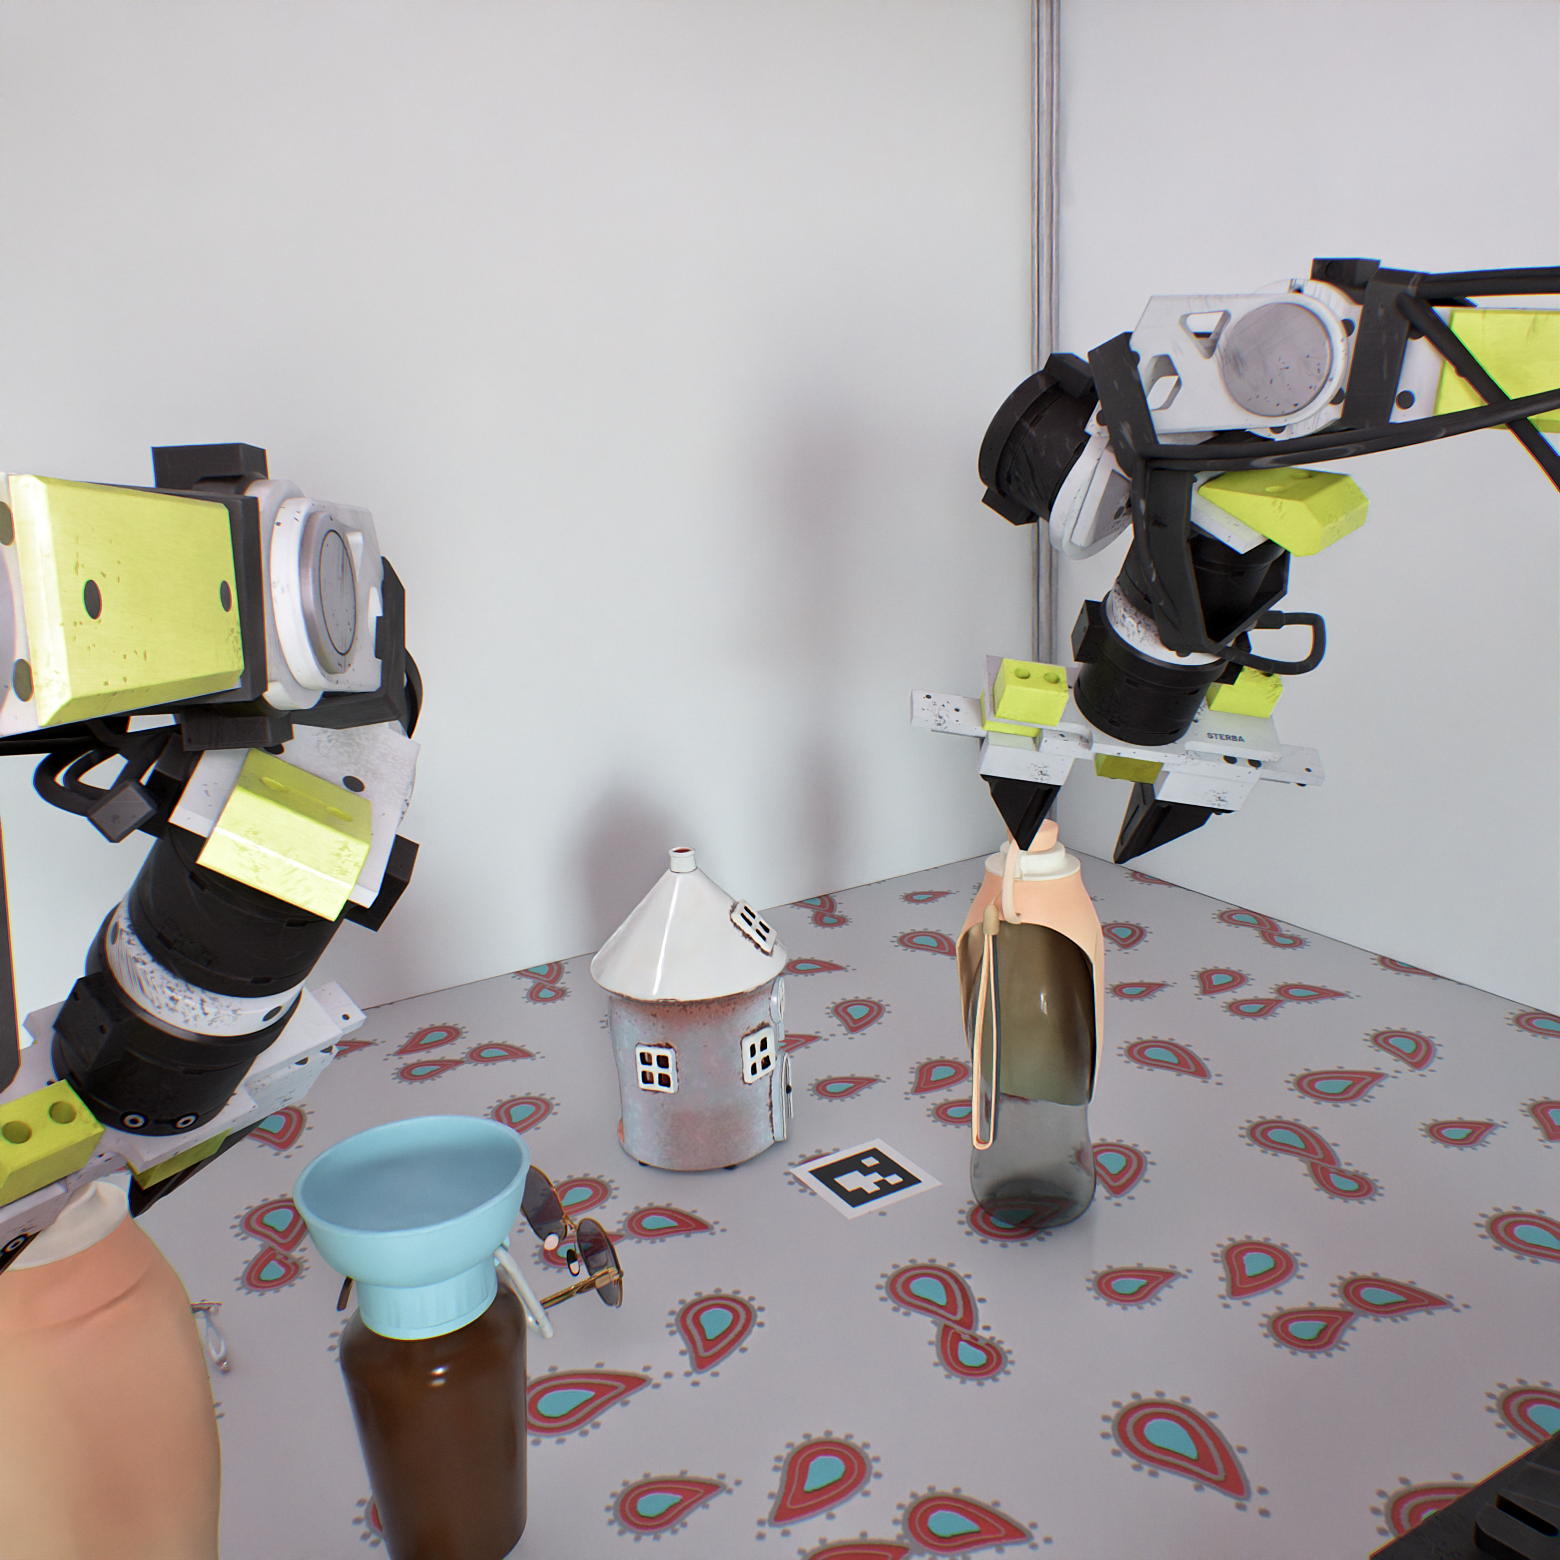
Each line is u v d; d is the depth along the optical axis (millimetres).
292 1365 764
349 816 381
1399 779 1186
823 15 1263
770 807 1398
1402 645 1163
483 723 1230
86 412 1029
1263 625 644
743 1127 936
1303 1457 664
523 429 1197
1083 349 1416
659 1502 656
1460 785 1139
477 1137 639
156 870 395
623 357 1230
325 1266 853
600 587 1261
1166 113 1278
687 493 1286
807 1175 927
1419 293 493
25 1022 446
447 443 1167
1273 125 1184
